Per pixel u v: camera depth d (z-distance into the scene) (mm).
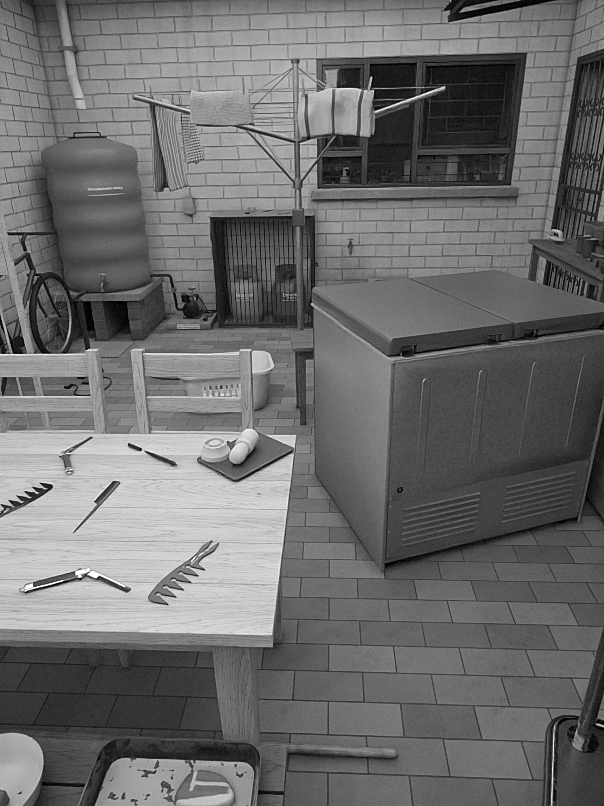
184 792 995
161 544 1233
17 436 1707
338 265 5302
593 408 2195
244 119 2652
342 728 1613
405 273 5301
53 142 4912
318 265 5311
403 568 2209
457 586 2114
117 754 1068
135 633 1015
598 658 1158
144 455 1587
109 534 1268
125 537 1257
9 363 1874
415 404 1927
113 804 997
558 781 1184
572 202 4508
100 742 1102
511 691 1710
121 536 1261
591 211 4565
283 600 2067
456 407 1986
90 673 1798
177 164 3140
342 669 1793
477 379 1967
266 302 5486
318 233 5198
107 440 1672
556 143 4796
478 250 5184
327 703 1686
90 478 1483
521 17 4448
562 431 2191
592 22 4140
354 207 5085
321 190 5040
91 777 1009
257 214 4785
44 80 4765
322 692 1719
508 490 2225
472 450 2083
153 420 3437
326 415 2530
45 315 4331
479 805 1420
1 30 4136
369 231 5163
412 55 4593
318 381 2568
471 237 5141
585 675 1755
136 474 1496
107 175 4393
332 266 5308
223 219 4729
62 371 1875
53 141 4912
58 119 4910
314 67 4656
